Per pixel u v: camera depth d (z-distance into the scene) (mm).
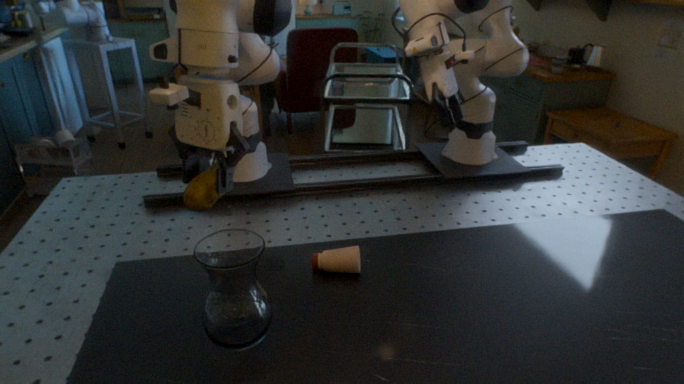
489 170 1466
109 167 3543
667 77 2440
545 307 936
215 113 649
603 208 1320
